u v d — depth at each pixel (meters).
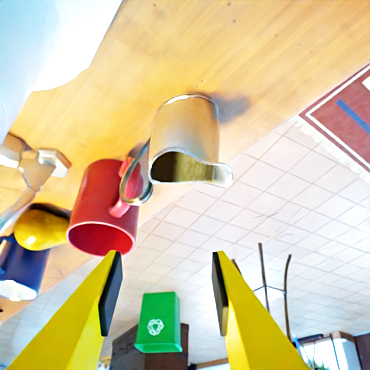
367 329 4.053
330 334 4.134
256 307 0.091
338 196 2.016
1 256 0.524
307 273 2.838
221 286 0.106
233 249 2.544
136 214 0.398
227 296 0.101
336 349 4.010
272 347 0.075
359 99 1.471
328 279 2.926
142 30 0.290
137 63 0.315
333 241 2.423
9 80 0.148
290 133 1.645
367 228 2.281
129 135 0.386
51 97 0.347
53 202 0.491
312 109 1.525
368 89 1.429
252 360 0.071
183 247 2.539
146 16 0.281
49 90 0.341
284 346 0.075
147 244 2.520
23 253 0.526
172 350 3.070
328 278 2.910
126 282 3.074
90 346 0.087
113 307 0.110
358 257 2.605
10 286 0.557
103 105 0.354
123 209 0.356
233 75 0.323
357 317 3.704
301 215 2.179
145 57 0.310
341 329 4.052
